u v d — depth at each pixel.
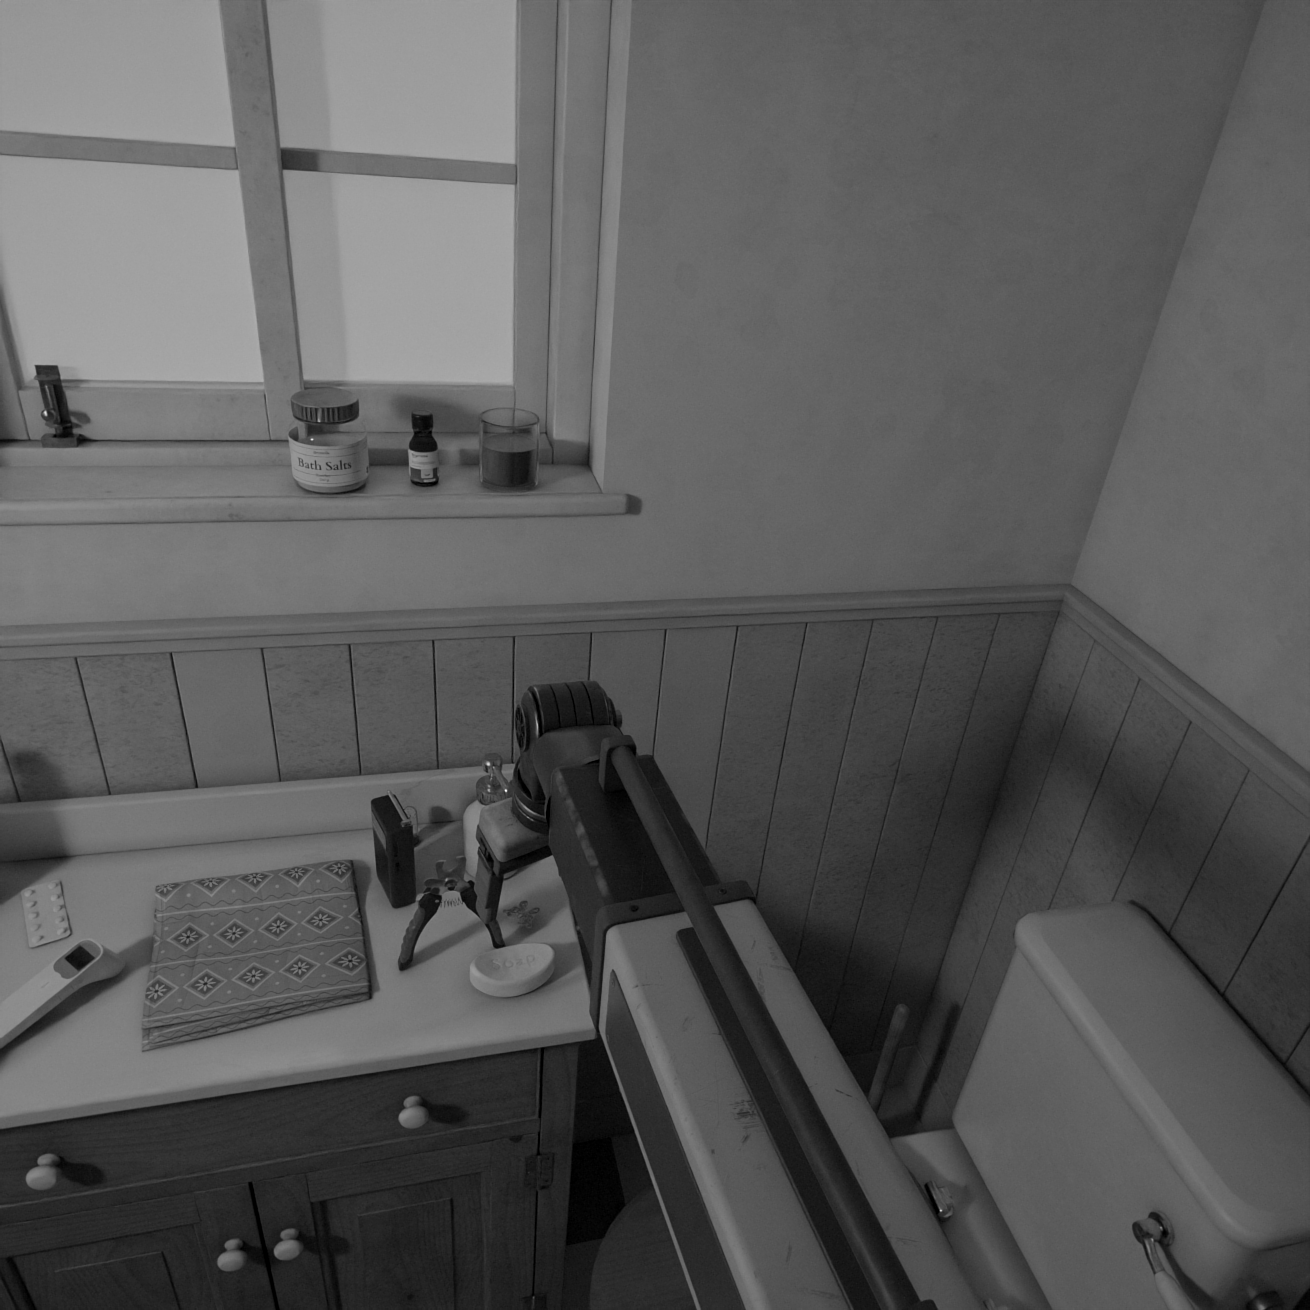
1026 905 1.532
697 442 1.161
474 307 1.176
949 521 1.305
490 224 1.134
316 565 1.126
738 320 1.097
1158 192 1.138
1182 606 1.212
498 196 1.120
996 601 1.359
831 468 1.221
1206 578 1.174
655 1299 1.155
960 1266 0.420
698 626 1.272
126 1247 1.101
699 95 0.971
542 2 1.022
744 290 1.081
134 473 1.090
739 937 0.566
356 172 1.063
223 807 1.214
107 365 1.081
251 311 1.088
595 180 1.071
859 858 1.586
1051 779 1.456
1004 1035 1.275
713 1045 0.503
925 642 1.385
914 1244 0.425
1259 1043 1.100
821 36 0.970
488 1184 1.196
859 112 1.015
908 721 1.456
